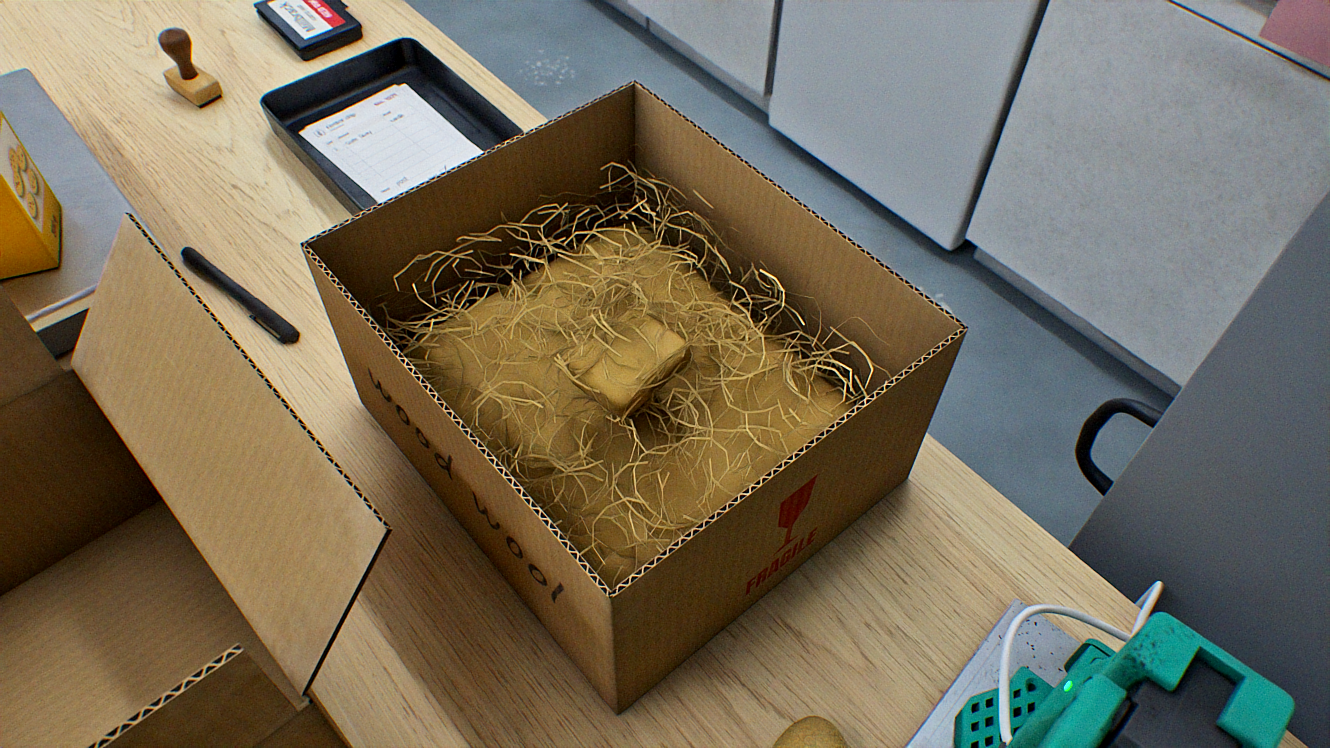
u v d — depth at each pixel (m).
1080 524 1.691
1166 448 0.592
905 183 2.024
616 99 0.682
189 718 0.358
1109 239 1.705
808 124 2.164
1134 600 0.685
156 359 0.493
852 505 0.624
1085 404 1.849
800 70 2.094
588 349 0.579
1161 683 0.327
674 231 0.748
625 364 0.572
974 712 0.551
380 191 0.840
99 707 0.568
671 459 0.596
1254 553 0.581
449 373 0.635
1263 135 1.408
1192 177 1.526
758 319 0.677
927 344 0.583
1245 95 1.399
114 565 0.623
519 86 2.417
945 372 0.574
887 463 0.617
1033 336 1.950
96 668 0.582
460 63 0.963
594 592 0.461
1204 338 1.659
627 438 0.605
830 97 2.065
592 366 0.570
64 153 0.780
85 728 0.561
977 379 1.881
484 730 0.569
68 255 0.712
